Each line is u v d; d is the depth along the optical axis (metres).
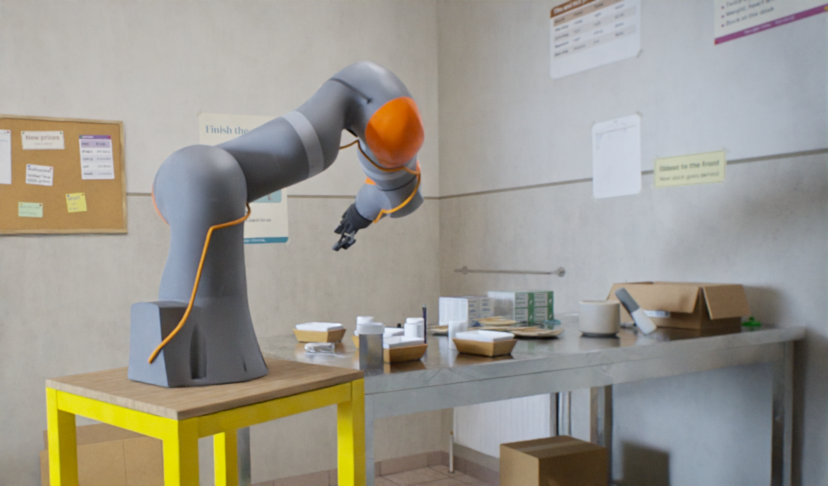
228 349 1.276
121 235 2.981
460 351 1.757
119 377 1.361
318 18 3.327
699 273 2.434
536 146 3.064
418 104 3.591
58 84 2.845
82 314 2.928
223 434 1.637
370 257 3.512
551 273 2.943
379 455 3.592
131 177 2.988
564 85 2.912
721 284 2.230
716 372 2.398
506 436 3.216
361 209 1.878
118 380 1.329
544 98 3.010
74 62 2.867
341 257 3.441
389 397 1.521
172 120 3.051
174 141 3.059
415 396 1.550
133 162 2.988
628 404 2.713
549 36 2.970
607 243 2.763
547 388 1.717
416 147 1.426
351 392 1.350
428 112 3.620
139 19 2.970
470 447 3.446
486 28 3.301
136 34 2.968
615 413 2.768
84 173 2.892
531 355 1.690
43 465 2.853
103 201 2.931
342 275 3.448
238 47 3.164
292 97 3.289
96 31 2.898
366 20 3.438
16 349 2.825
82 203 2.894
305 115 1.355
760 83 2.225
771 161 2.207
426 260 3.658
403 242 3.592
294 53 3.282
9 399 2.822
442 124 3.619
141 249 3.020
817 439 2.129
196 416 1.089
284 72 3.265
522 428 3.124
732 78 2.302
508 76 3.191
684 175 2.465
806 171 2.119
